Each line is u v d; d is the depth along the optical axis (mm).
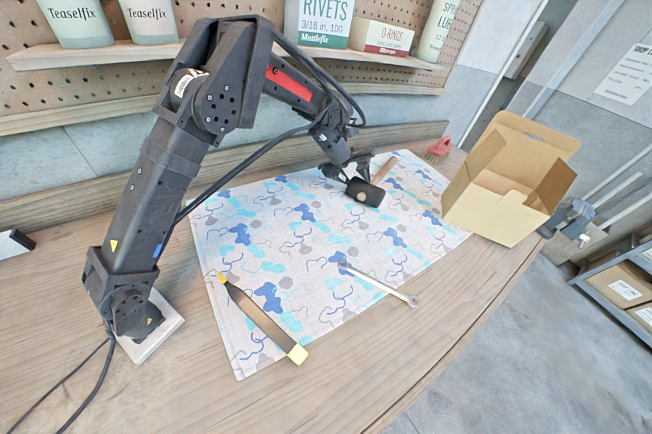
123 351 284
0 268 324
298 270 428
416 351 348
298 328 353
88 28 208
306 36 344
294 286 404
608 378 1090
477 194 496
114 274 203
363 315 384
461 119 1065
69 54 201
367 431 265
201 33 192
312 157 705
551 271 1688
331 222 526
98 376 257
